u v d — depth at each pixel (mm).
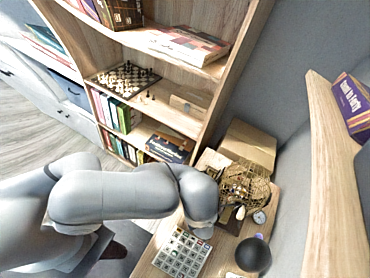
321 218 120
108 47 844
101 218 209
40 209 317
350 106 227
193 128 861
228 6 600
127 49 932
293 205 620
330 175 140
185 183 326
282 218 646
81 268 452
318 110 219
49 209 179
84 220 196
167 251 485
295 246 472
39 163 1218
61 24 649
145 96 880
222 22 657
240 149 846
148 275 430
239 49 460
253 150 872
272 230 667
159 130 1171
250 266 454
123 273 1029
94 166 292
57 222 182
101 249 498
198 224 347
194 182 320
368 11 509
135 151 1226
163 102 896
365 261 102
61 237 370
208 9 633
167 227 530
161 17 722
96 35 757
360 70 559
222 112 1064
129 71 932
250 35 478
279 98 876
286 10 560
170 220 546
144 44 570
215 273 495
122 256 992
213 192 324
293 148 901
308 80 327
